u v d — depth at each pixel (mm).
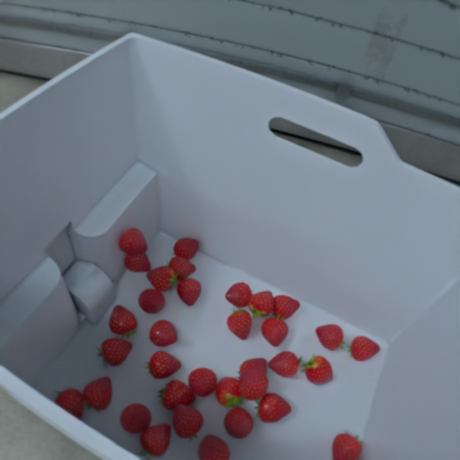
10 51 786
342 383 495
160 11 662
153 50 394
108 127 428
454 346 345
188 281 524
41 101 319
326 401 478
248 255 552
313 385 490
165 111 444
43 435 413
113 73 393
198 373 451
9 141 305
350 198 409
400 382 430
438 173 769
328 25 616
